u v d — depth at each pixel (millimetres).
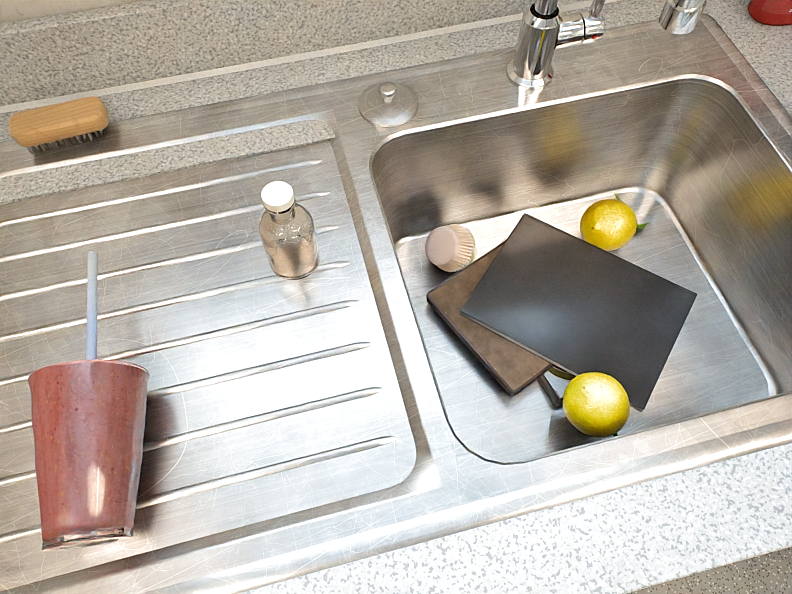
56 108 647
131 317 572
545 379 709
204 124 681
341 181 647
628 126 755
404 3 708
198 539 476
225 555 465
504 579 456
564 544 467
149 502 488
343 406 527
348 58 733
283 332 562
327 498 490
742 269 733
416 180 740
